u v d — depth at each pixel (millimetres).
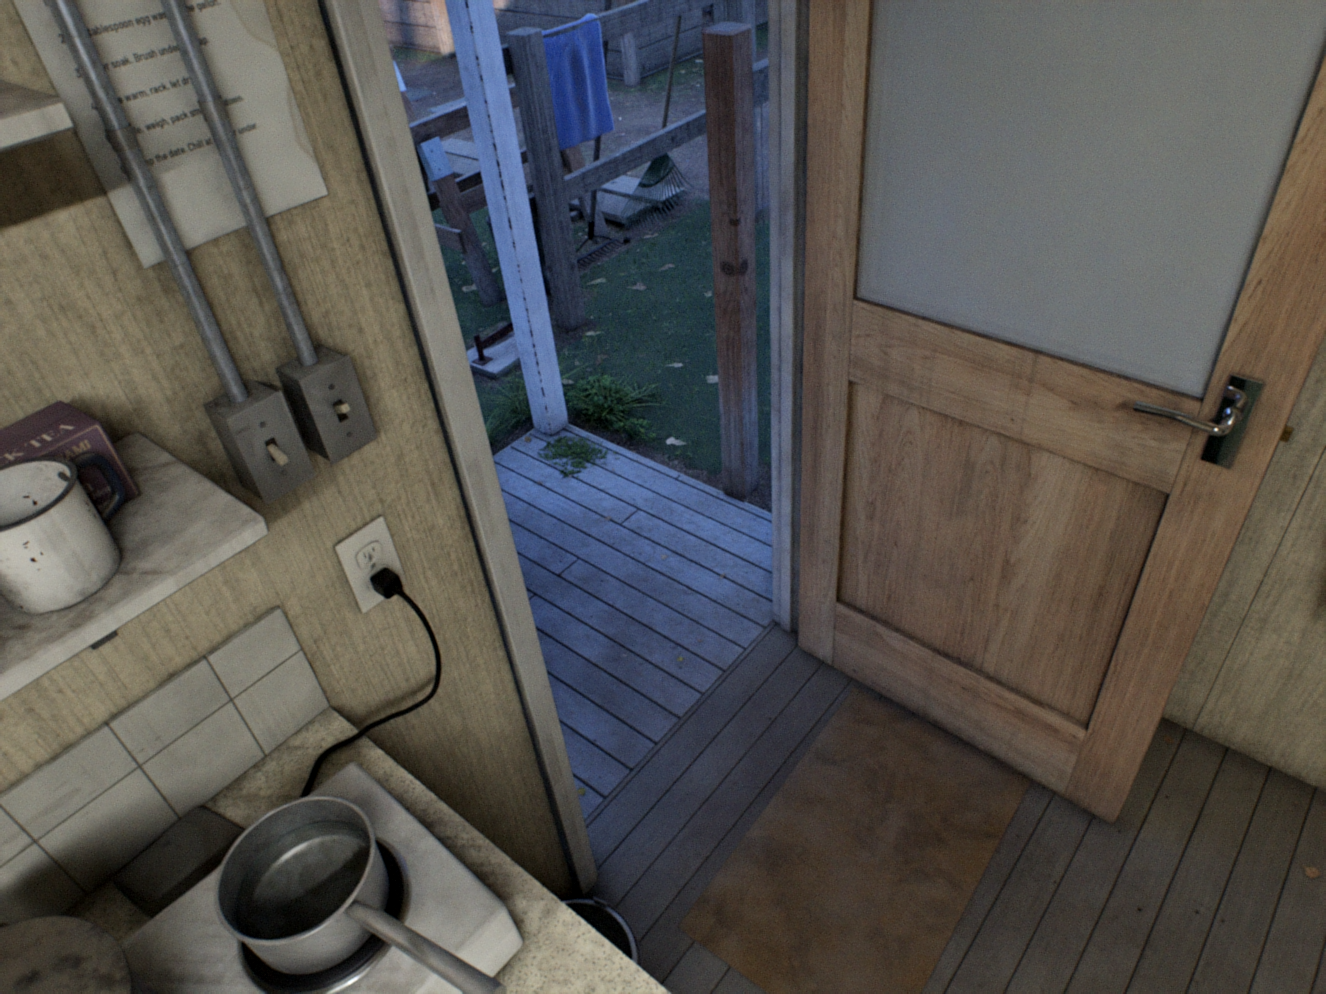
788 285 1754
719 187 2225
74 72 704
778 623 2406
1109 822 1891
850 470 1881
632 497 2864
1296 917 1726
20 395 758
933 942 1735
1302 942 1691
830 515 1975
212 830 1003
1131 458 1425
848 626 2139
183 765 1006
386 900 844
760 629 2396
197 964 829
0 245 710
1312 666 1771
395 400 1061
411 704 1274
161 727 967
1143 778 1974
